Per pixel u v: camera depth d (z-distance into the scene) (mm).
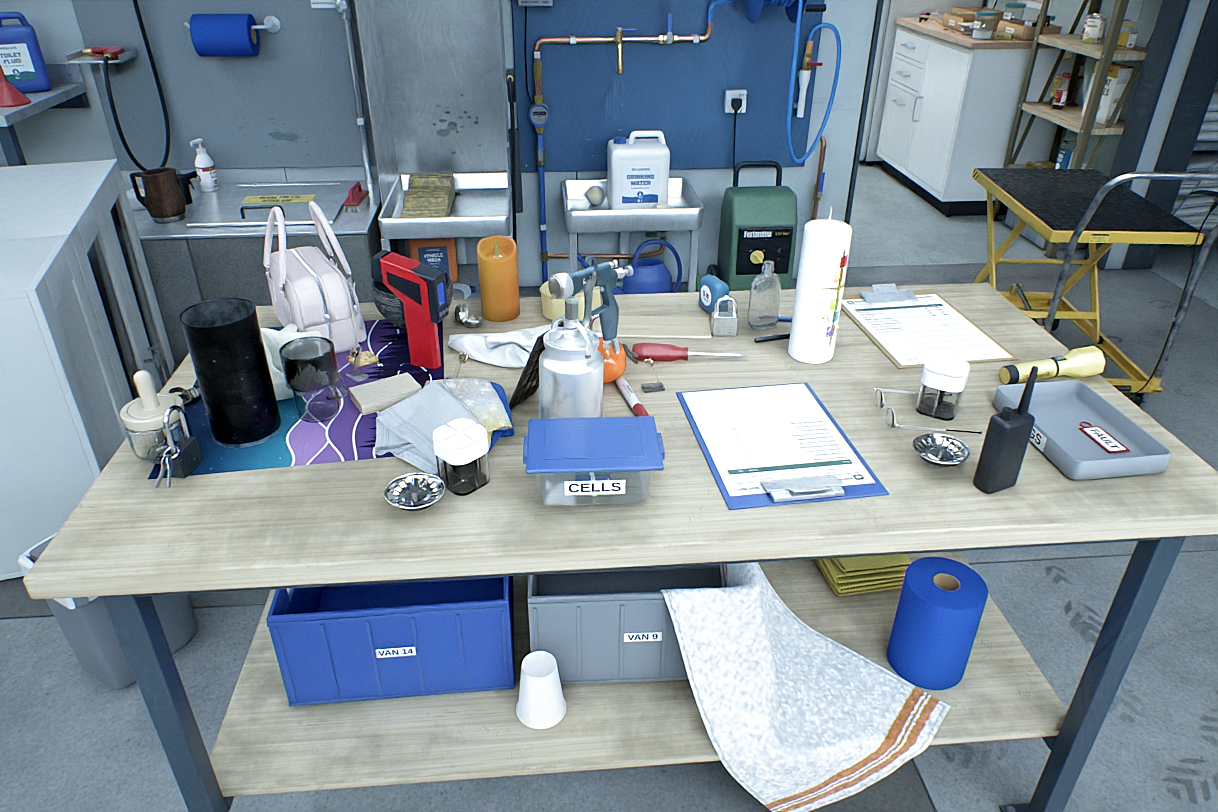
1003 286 3861
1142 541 1258
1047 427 1320
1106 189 2366
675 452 1262
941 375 1309
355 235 3005
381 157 3148
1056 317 3099
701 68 3414
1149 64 3662
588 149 3539
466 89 3382
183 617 1962
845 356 1530
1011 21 4495
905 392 1397
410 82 3351
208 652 1972
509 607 1486
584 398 1248
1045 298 3367
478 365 1496
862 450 1268
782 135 3578
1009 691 1559
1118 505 1155
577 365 1226
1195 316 3587
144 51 3212
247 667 1603
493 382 1444
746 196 3374
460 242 3626
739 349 1552
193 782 1306
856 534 1101
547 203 3656
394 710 1519
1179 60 3576
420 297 1404
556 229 3718
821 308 1447
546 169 3566
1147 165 3801
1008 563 2245
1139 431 1261
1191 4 3465
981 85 4352
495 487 1186
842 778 1495
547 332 1262
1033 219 2727
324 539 1088
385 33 3255
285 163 3463
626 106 3464
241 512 1136
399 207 3351
